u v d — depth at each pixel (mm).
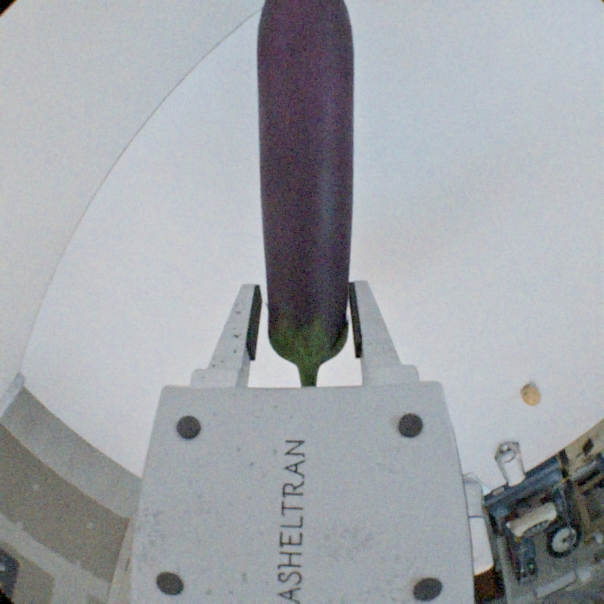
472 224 450
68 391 697
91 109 239
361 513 60
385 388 82
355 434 73
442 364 585
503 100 349
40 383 699
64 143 243
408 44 326
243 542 56
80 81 182
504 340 554
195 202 453
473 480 805
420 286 507
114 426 749
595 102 310
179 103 377
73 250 494
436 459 67
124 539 1439
